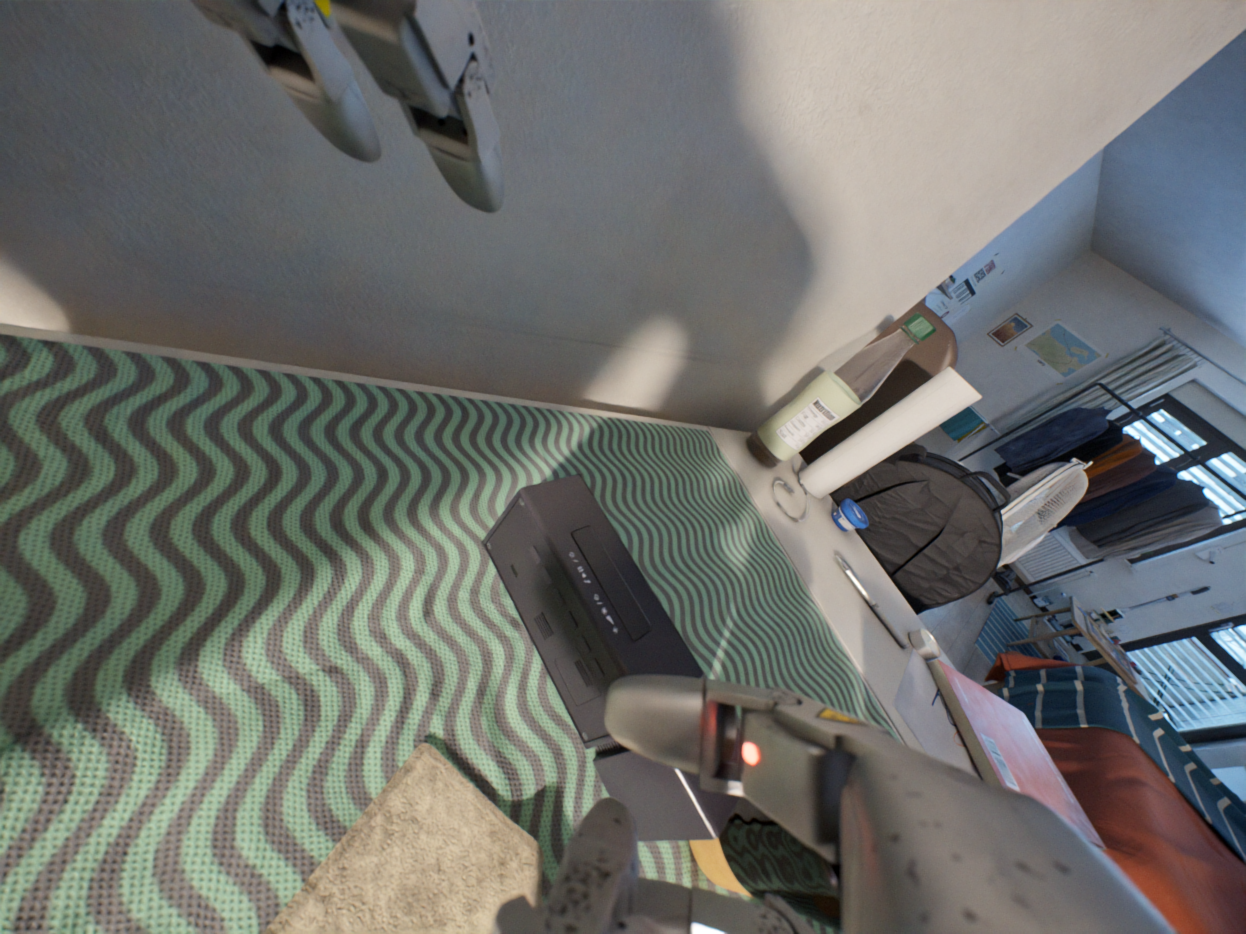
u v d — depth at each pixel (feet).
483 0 0.639
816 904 0.548
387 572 0.741
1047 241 12.256
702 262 1.246
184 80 0.592
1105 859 0.182
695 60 0.811
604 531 0.801
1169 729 5.049
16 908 0.382
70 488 0.572
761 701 0.377
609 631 0.669
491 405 1.165
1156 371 12.345
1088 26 1.085
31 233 0.659
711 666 1.046
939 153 1.249
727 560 1.366
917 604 2.841
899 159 1.209
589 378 1.493
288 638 0.608
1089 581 13.787
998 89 1.140
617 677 0.655
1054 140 1.397
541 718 0.741
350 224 0.816
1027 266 13.101
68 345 0.672
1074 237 12.702
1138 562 13.244
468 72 0.379
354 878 0.502
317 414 0.848
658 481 1.415
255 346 0.941
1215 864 3.381
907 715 1.422
